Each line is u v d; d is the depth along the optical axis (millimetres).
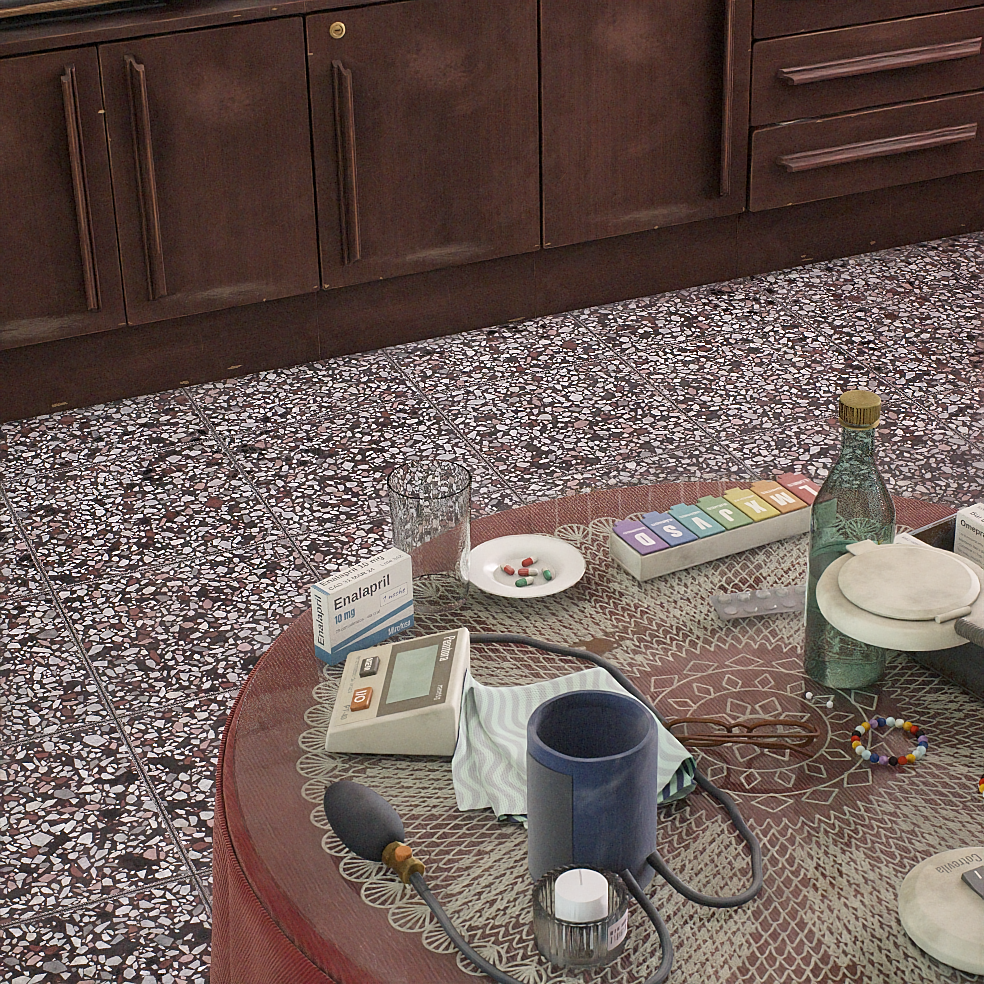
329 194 4157
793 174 4536
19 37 3807
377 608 2021
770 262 4661
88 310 4068
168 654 3428
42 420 4143
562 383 4228
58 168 3929
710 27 4322
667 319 4474
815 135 4516
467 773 1855
